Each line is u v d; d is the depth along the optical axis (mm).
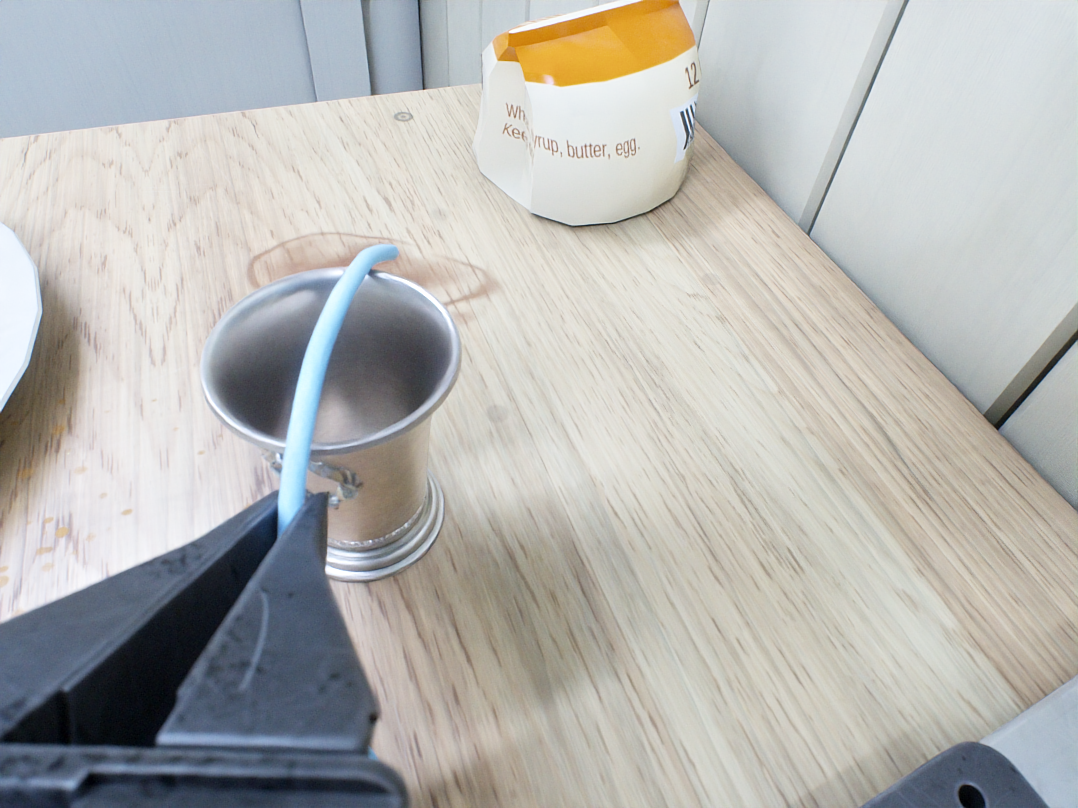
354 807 67
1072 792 175
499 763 180
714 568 219
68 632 90
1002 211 247
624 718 189
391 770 71
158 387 251
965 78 248
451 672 194
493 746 182
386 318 192
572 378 266
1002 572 225
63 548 210
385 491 184
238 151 349
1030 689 201
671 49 309
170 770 68
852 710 194
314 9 859
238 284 288
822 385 272
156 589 102
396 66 966
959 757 169
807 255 324
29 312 244
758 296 304
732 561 221
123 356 259
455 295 292
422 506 211
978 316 265
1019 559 228
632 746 184
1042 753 181
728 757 184
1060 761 180
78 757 69
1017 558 228
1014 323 252
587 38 298
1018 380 257
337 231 314
